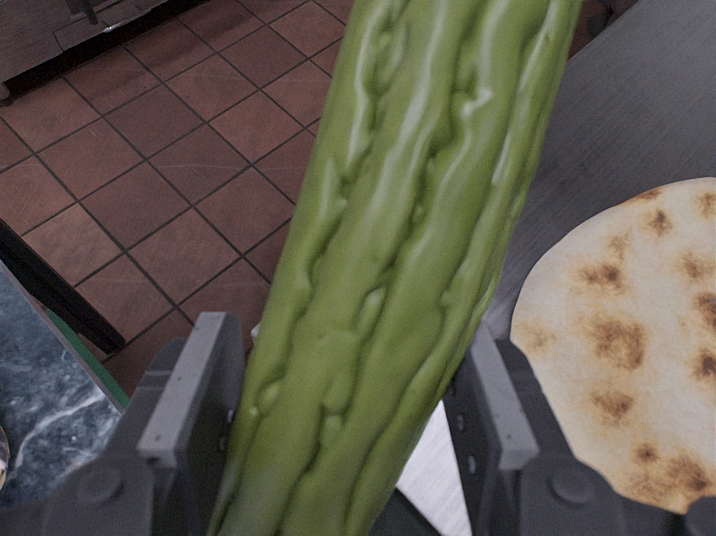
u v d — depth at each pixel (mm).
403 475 249
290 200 1384
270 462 85
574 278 296
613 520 61
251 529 93
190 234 1309
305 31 1690
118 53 1570
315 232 73
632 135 366
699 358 284
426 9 63
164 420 76
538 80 67
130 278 1240
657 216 324
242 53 1619
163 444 72
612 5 1714
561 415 260
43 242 1263
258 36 1660
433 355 78
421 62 63
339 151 70
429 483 249
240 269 1276
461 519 243
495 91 64
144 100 1497
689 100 387
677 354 286
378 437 84
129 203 1334
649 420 267
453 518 243
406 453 92
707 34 424
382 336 73
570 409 261
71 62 1536
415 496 245
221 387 91
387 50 66
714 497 64
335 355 74
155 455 72
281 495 86
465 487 88
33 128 1416
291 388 79
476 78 64
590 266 301
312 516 87
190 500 76
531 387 89
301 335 76
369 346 75
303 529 89
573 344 280
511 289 301
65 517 61
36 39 1341
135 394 86
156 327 1190
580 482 64
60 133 1417
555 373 271
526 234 320
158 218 1321
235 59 1605
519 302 290
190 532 80
